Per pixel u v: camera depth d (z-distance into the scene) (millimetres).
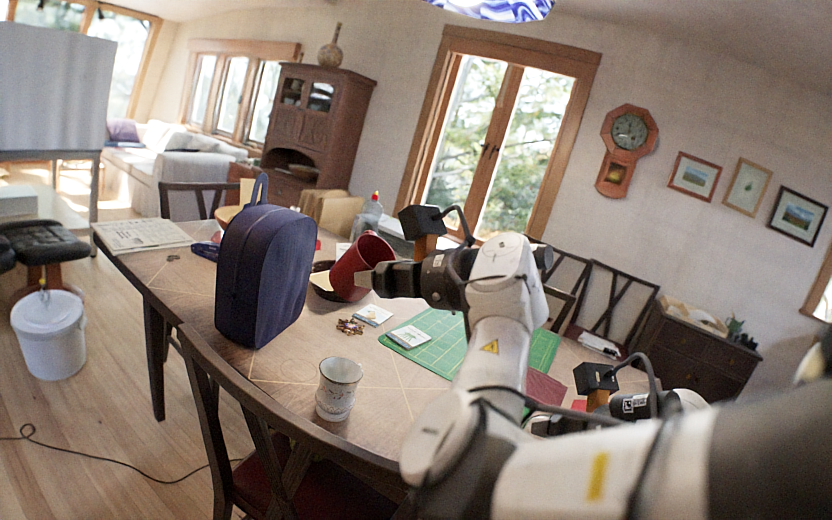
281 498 610
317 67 2767
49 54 1496
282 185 3077
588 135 2352
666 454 126
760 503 85
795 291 1855
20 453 886
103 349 1535
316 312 1076
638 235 2302
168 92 4494
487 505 187
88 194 3270
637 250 2318
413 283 541
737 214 1986
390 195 3100
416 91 2859
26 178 3109
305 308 1078
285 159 3453
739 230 1993
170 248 1152
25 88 1457
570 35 2283
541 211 2560
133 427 1230
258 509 744
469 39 2603
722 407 129
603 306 2469
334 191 2799
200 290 983
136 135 4078
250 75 3681
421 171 3044
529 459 193
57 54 1538
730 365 1802
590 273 2400
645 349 2048
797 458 82
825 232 1719
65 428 1073
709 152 2015
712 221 2068
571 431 540
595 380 553
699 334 1866
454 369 993
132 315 1860
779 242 1876
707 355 1861
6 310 1434
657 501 116
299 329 966
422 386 888
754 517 84
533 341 1290
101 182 3697
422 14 2731
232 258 745
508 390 319
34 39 1390
